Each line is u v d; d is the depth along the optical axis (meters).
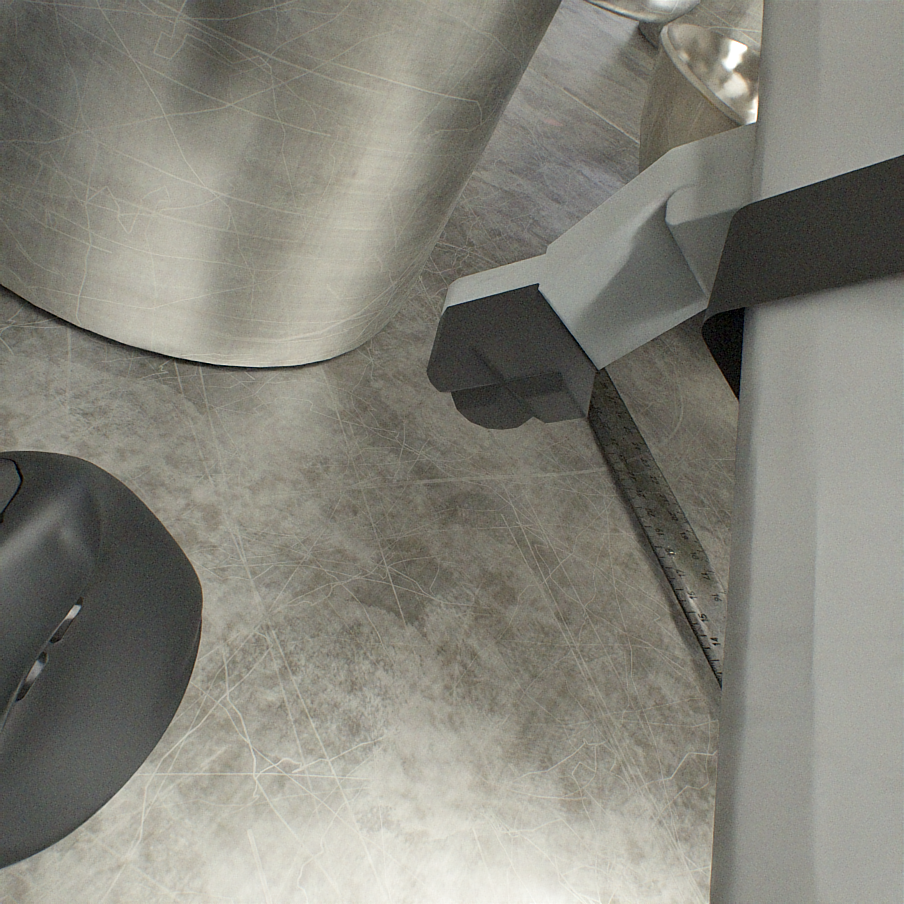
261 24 0.221
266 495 0.270
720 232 0.102
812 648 0.061
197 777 0.201
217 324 0.284
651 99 0.506
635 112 0.791
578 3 1.021
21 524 0.154
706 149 0.106
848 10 0.093
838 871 0.053
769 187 0.087
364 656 0.245
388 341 0.359
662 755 0.268
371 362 0.343
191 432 0.274
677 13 0.240
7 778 0.168
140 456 0.259
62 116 0.238
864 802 0.054
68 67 0.230
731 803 0.059
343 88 0.238
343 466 0.295
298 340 0.304
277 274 0.277
